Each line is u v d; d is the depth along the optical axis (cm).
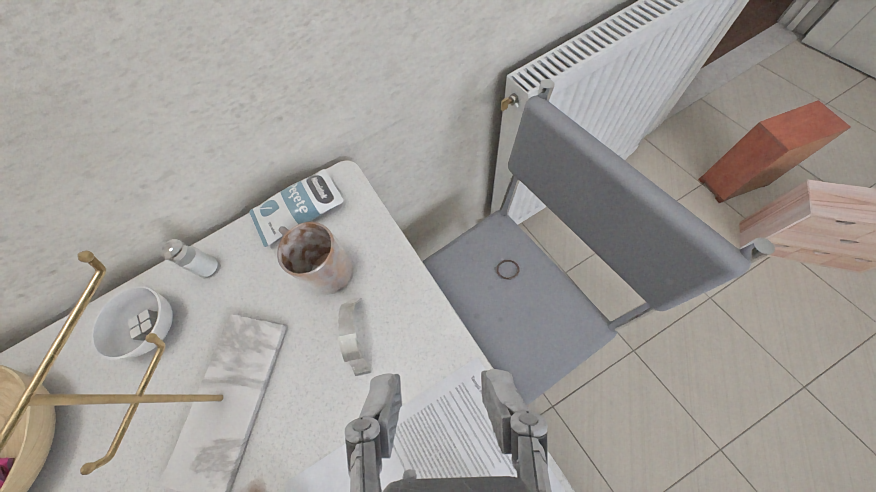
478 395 42.9
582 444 101.8
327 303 50.7
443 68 59.7
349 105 55.6
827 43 141.6
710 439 98.0
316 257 52.7
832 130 98.4
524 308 72.4
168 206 52.8
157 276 57.0
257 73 44.4
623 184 45.5
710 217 123.7
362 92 54.9
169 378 49.5
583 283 120.7
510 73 65.4
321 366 47.1
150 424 47.3
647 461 98.0
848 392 97.8
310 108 52.3
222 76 42.5
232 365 47.5
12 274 48.3
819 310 107.0
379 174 73.2
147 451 45.9
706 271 41.6
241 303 52.7
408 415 43.1
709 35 82.7
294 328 49.9
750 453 95.5
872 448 92.2
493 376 14.1
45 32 31.8
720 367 104.7
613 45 64.5
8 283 49.0
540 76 64.0
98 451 46.8
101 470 45.7
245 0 37.7
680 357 107.3
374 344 47.3
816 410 97.2
